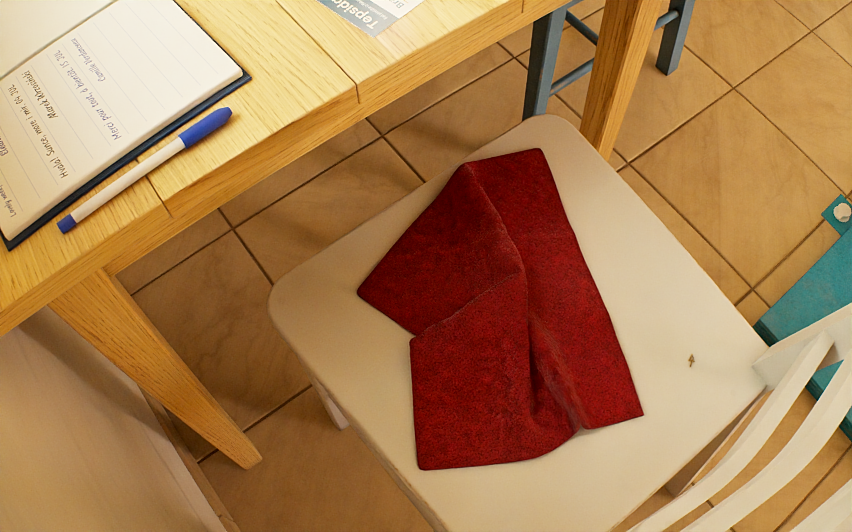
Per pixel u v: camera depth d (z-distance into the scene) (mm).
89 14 564
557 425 704
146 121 507
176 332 1255
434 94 1479
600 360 733
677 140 1420
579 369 729
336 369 739
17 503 391
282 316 765
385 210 821
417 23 558
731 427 833
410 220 814
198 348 1242
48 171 491
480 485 684
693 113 1451
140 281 1302
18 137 507
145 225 495
